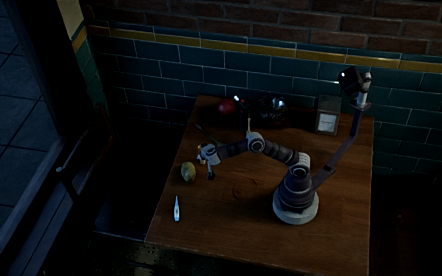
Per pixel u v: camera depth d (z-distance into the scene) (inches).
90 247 105.63
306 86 88.95
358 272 71.16
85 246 103.11
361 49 81.15
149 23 86.34
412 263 84.36
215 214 77.96
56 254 91.59
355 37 79.65
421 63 80.69
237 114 91.83
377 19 76.70
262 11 79.87
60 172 79.07
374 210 91.11
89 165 95.06
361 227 75.78
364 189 80.22
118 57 93.64
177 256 89.38
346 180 81.45
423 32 76.72
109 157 108.24
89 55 92.73
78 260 101.17
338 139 87.17
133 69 95.03
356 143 86.47
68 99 92.67
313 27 80.05
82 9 87.47
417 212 90.65
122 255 107.08
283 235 75.22
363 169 82.80
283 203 75.10
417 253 85.50
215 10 81.62
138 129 107.62
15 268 81.92
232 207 78.70
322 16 78.21
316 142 86.88
